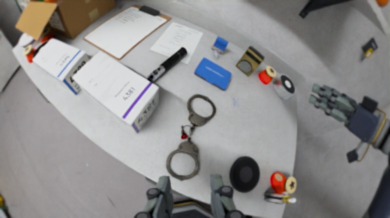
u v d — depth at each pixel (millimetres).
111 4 462
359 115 130
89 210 740
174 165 302
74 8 297
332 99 191
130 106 254
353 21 212
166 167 288
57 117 962
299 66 496
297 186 730
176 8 507
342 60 343
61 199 679
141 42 432
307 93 576
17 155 613
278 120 437
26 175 594
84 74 253
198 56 463
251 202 299
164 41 456
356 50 270
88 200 777
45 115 917
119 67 283
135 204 889
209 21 506
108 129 295
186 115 362
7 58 650
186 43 477
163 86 381
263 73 474
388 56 156
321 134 742
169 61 388
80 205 730
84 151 942
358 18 189
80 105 296
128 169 1000
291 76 529
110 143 284
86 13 364
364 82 317
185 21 540
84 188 810
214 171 317
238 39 520
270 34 459
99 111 306
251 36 509
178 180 289
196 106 380
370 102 115
